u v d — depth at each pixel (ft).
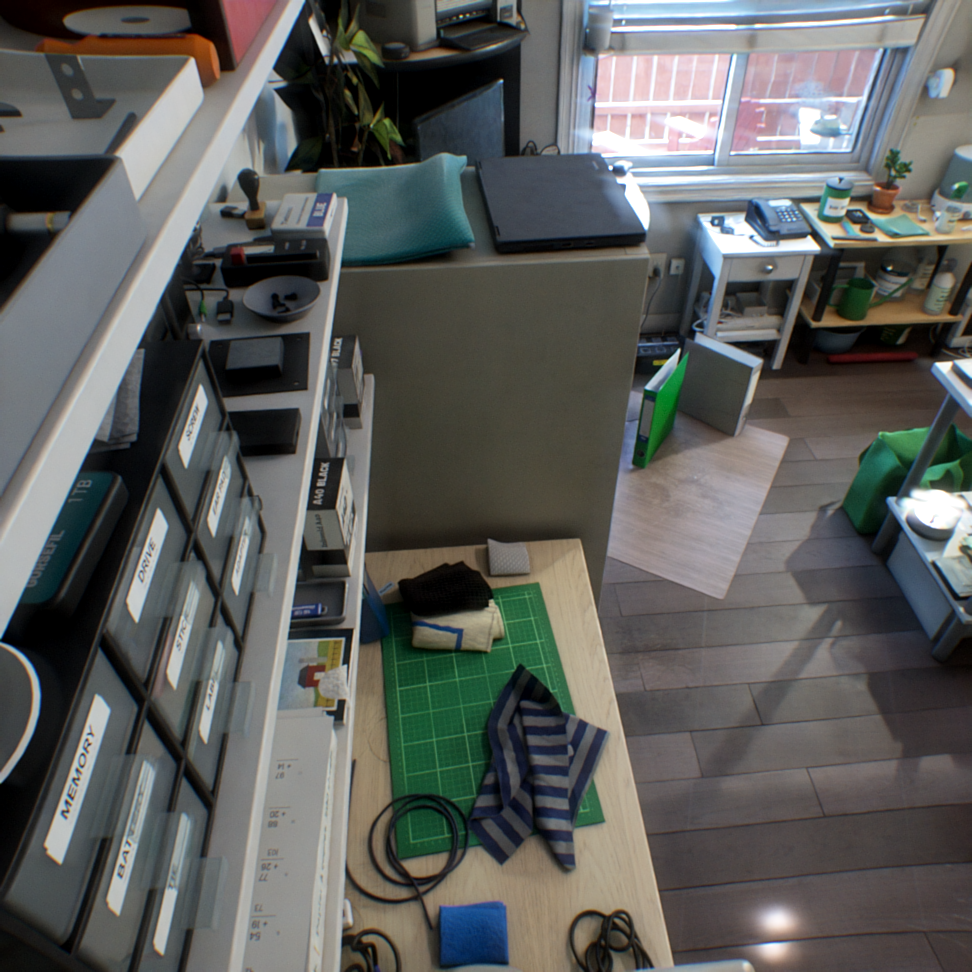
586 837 3.512
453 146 7.651
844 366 10.464
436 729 3.902
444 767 3.754
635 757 6.343
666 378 8.792
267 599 1.655
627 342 3.971
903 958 5.263
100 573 1.005
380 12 6.631
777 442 9.281
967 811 5.981
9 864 0.738
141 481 1.135
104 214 0.894
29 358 0.715
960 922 5.432
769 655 7.063
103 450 1.182
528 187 4.065
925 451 6.958
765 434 9.394
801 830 5.886
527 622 4.384
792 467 8.958
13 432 0.681
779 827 5.906
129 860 0.984
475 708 3.987
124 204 0.954
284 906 1.863
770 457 9.080
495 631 4.255
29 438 0.707
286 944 1.801
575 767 3.743
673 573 7.779
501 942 3.145
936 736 6.447
